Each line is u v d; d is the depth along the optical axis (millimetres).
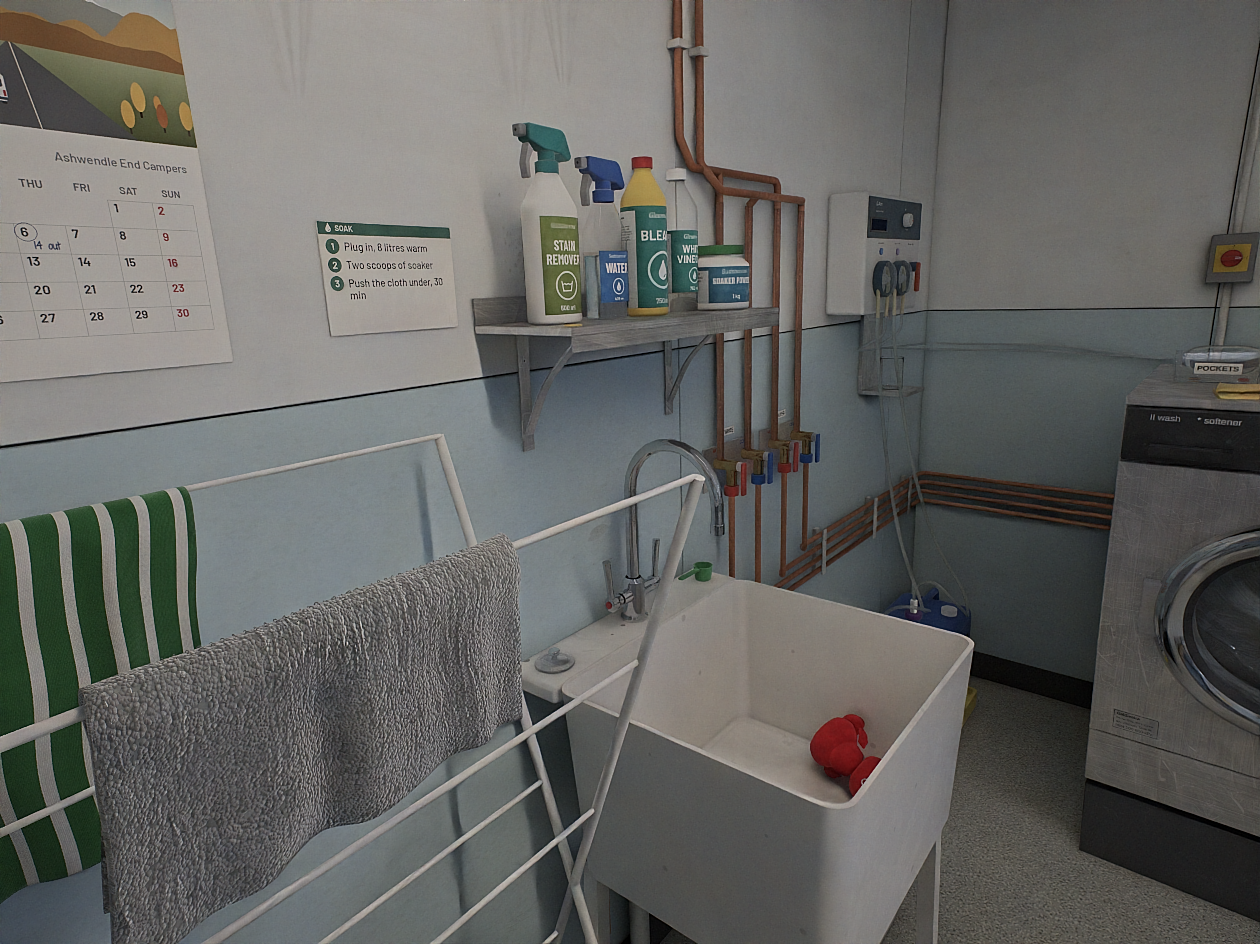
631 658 1346
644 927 1602
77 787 747
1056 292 2449
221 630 902
